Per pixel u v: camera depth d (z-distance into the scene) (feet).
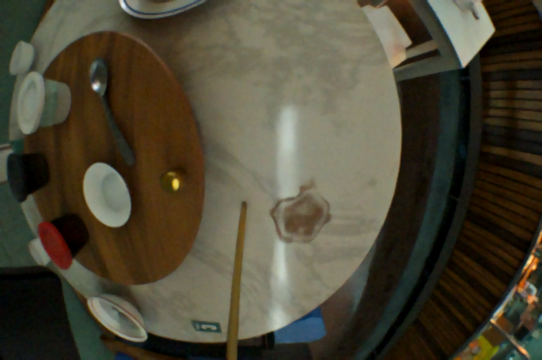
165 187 0.508
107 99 0.513
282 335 2.443
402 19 2.896
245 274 0.902
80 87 0.478
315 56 0.711
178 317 0.950
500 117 2.204
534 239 1.200
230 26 0.646
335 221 0.884
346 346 5.193
